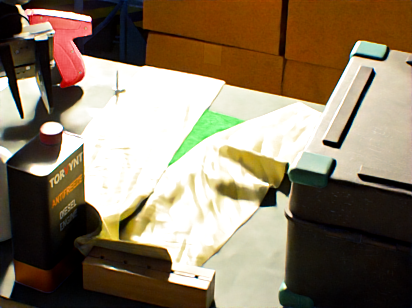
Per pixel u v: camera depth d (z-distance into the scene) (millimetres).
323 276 1526
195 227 1725
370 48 1752
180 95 2068
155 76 2126
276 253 1684
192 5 3021
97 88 2085
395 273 1484
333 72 2965
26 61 1630
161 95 2066
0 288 1594
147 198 1777
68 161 1536
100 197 1779
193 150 1905
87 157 1884
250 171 1859
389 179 1446
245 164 1868
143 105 2028
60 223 1560
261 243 1704
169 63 3124
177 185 1801
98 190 1795
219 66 3076
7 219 1660
